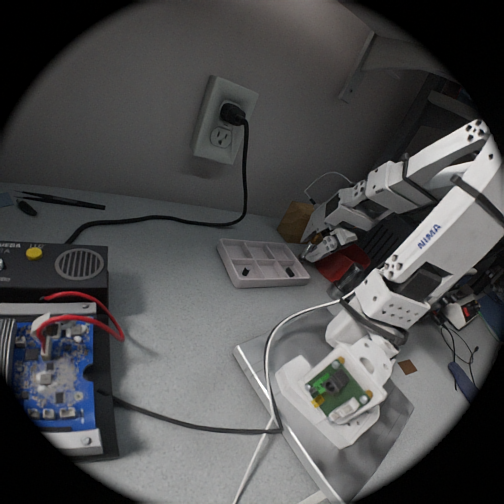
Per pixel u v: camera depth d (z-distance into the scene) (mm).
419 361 327
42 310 153
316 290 370
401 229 511
